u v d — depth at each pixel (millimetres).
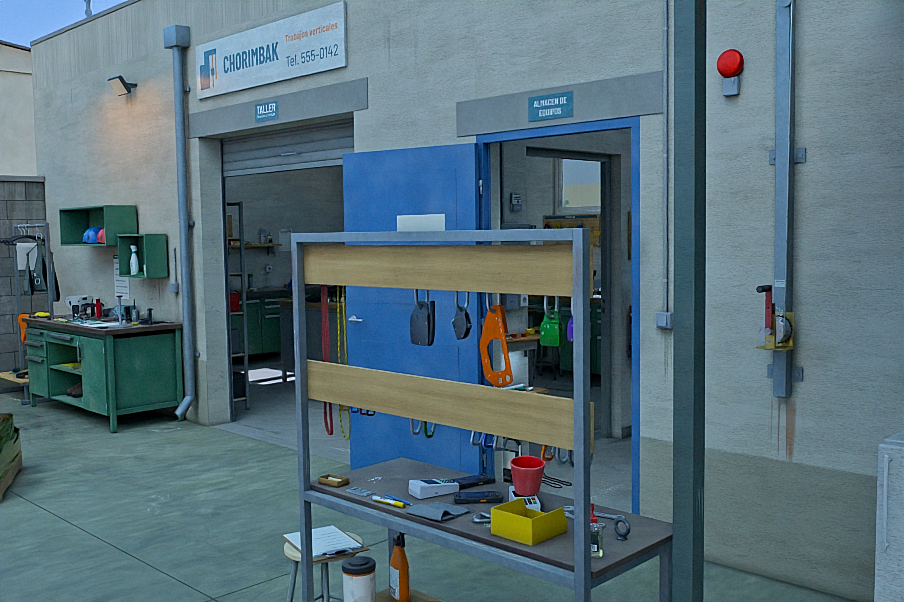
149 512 5161
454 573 4171
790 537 3969
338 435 7060
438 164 5214
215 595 3956
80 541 4683
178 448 6708
